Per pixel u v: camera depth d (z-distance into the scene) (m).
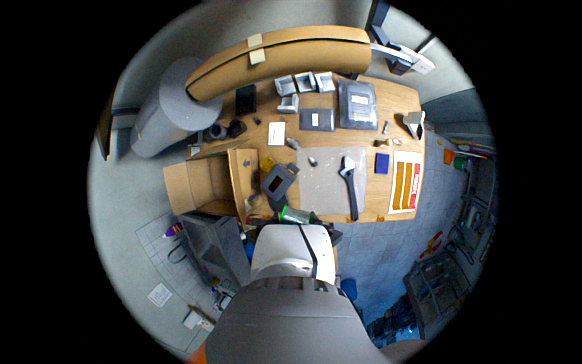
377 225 1.312
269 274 0.097
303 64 0.143
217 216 0.845
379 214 0.517
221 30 0.102
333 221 0.572
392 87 0.339
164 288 0.418
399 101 0.353
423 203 1.094
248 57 0.124
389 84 0.339
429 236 1.159
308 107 0.459
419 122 0.263
